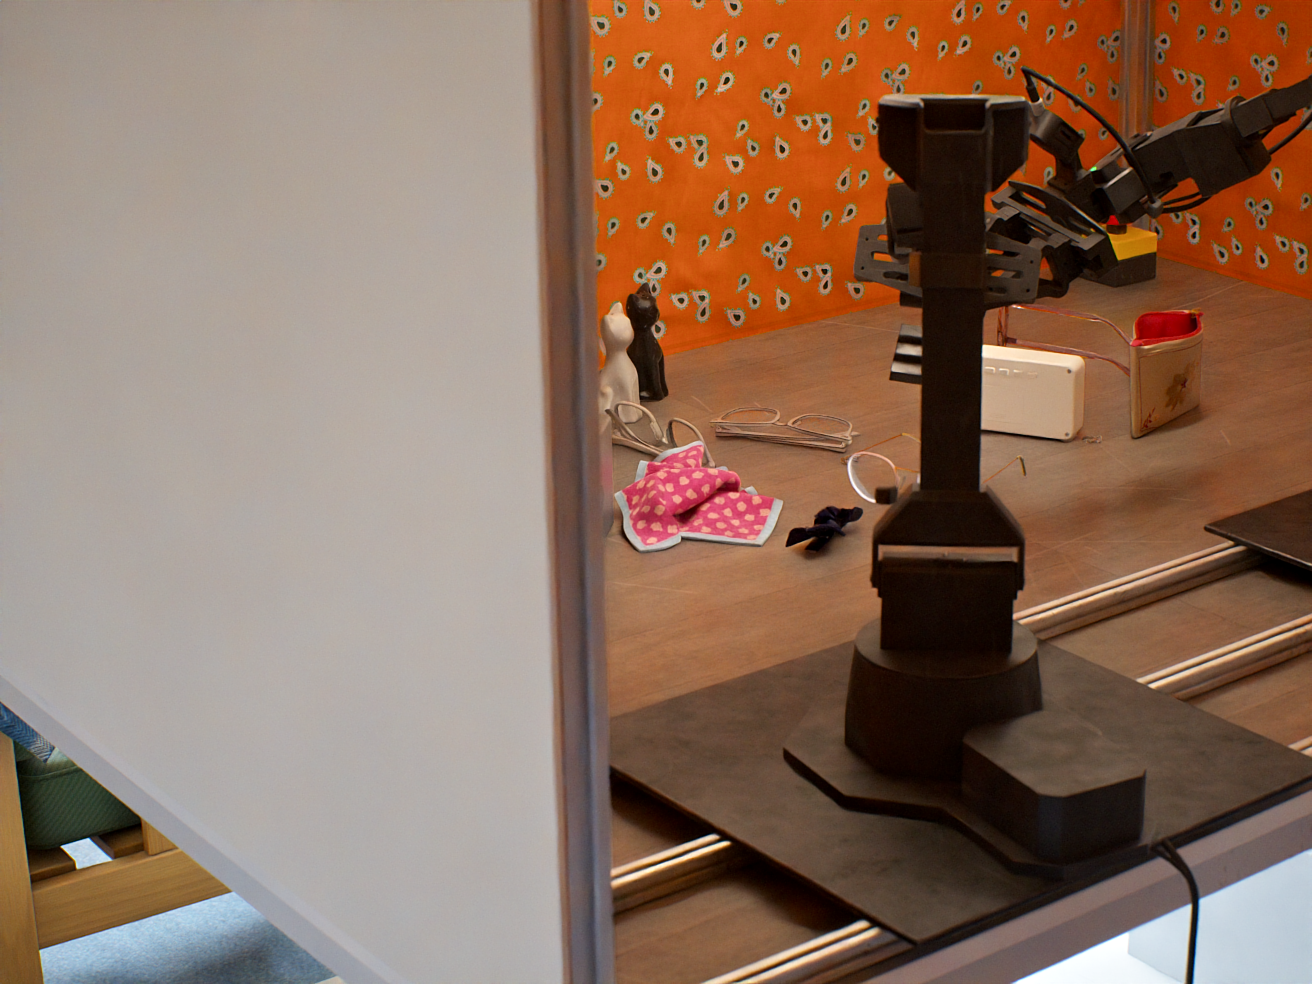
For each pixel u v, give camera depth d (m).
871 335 2.878
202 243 1.626
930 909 1.632
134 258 1.713
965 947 1.649
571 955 1.457
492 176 1.341
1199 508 2.358
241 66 1.537
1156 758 1.823
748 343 2.858
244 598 1.683
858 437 2.560
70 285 1.808
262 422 1.609
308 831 1.680
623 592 2.203
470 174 1.357
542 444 1.356
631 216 2.750
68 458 1.875
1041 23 3.021
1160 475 2.442
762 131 2.822
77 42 1.719
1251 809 1.802
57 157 1.783
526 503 1.380
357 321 1.486
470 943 1.535
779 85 2.820
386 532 1.510
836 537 2.311
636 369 2.666
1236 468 2.456
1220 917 2.595
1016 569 1.788
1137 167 2.279
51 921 2.748
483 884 1.506
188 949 3.234
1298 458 2.478
